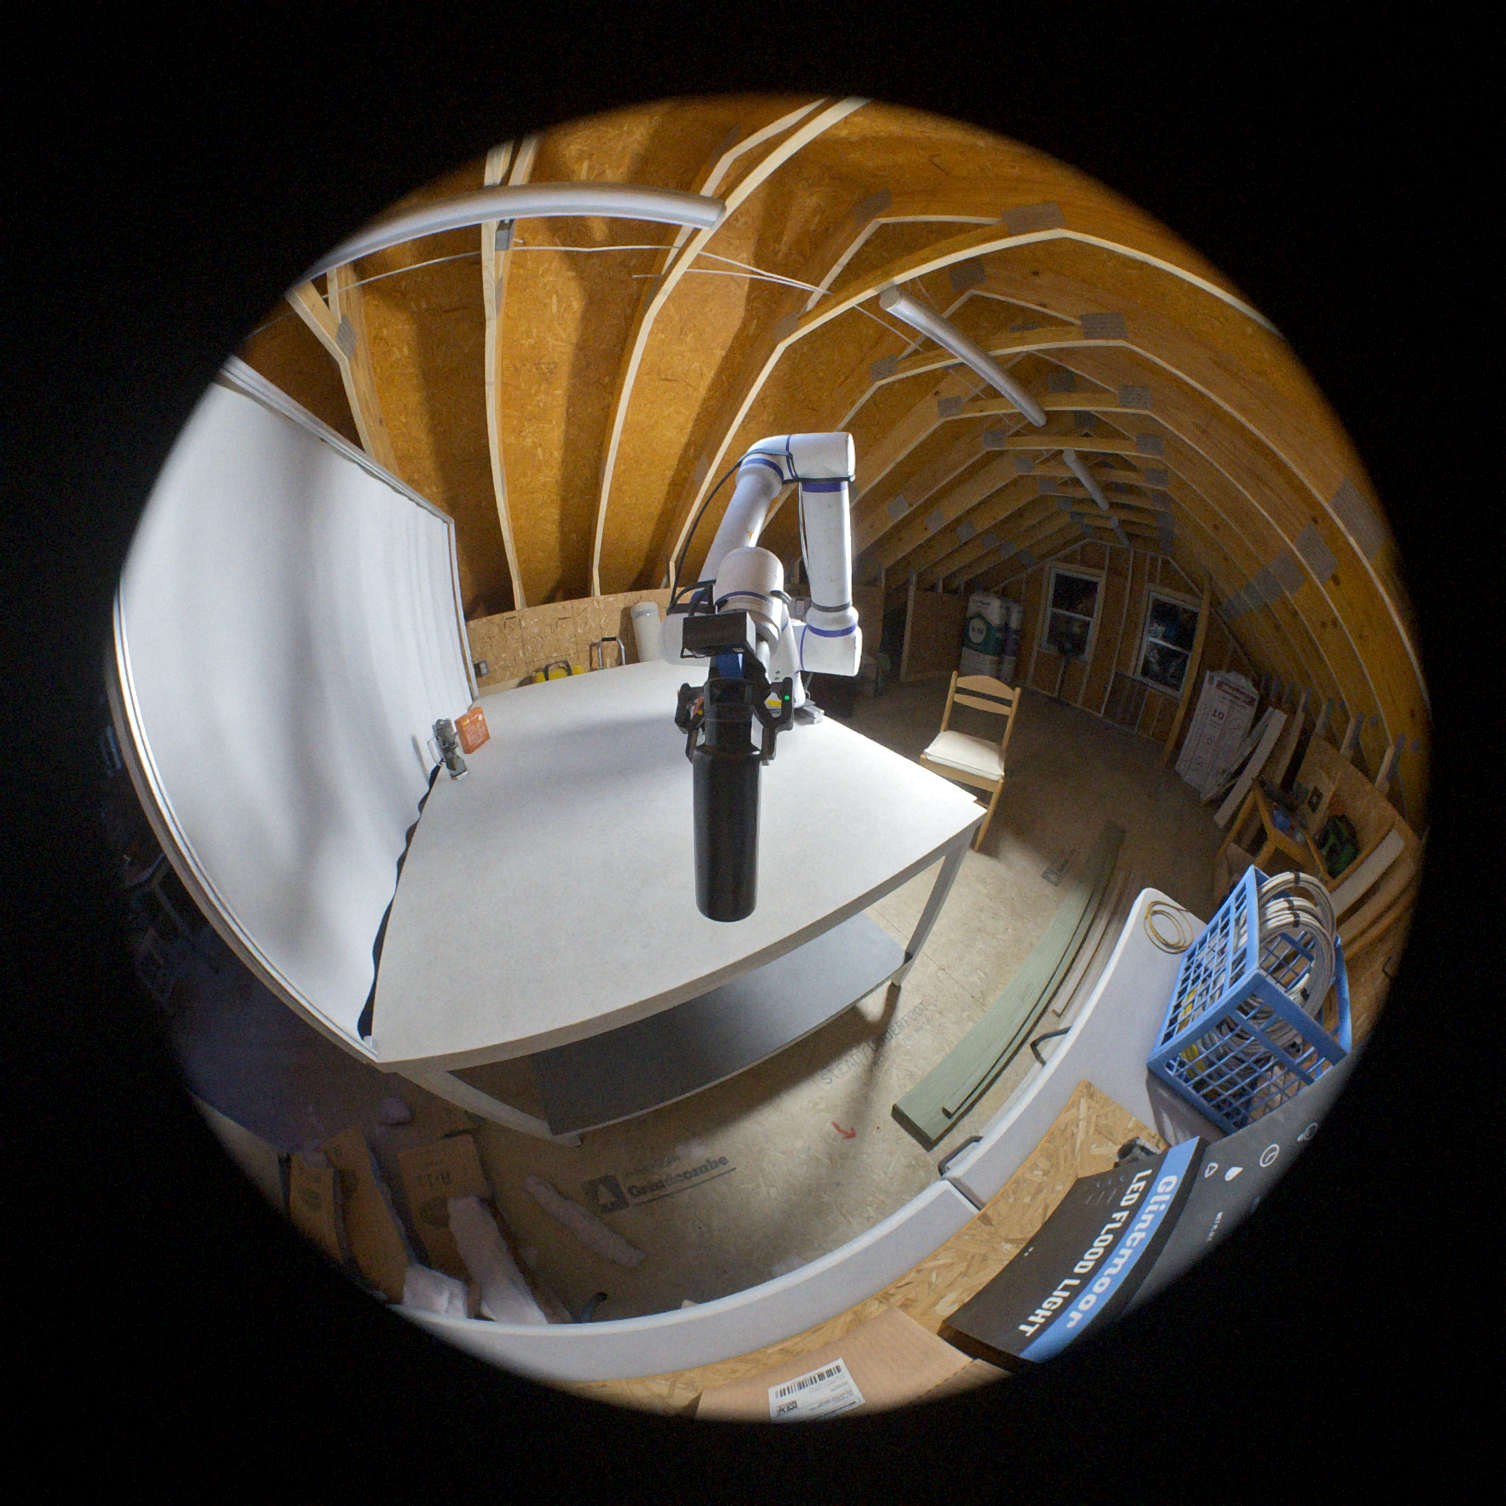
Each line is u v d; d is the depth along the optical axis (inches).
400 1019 11.39
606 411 50.74
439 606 45.16
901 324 37.07
